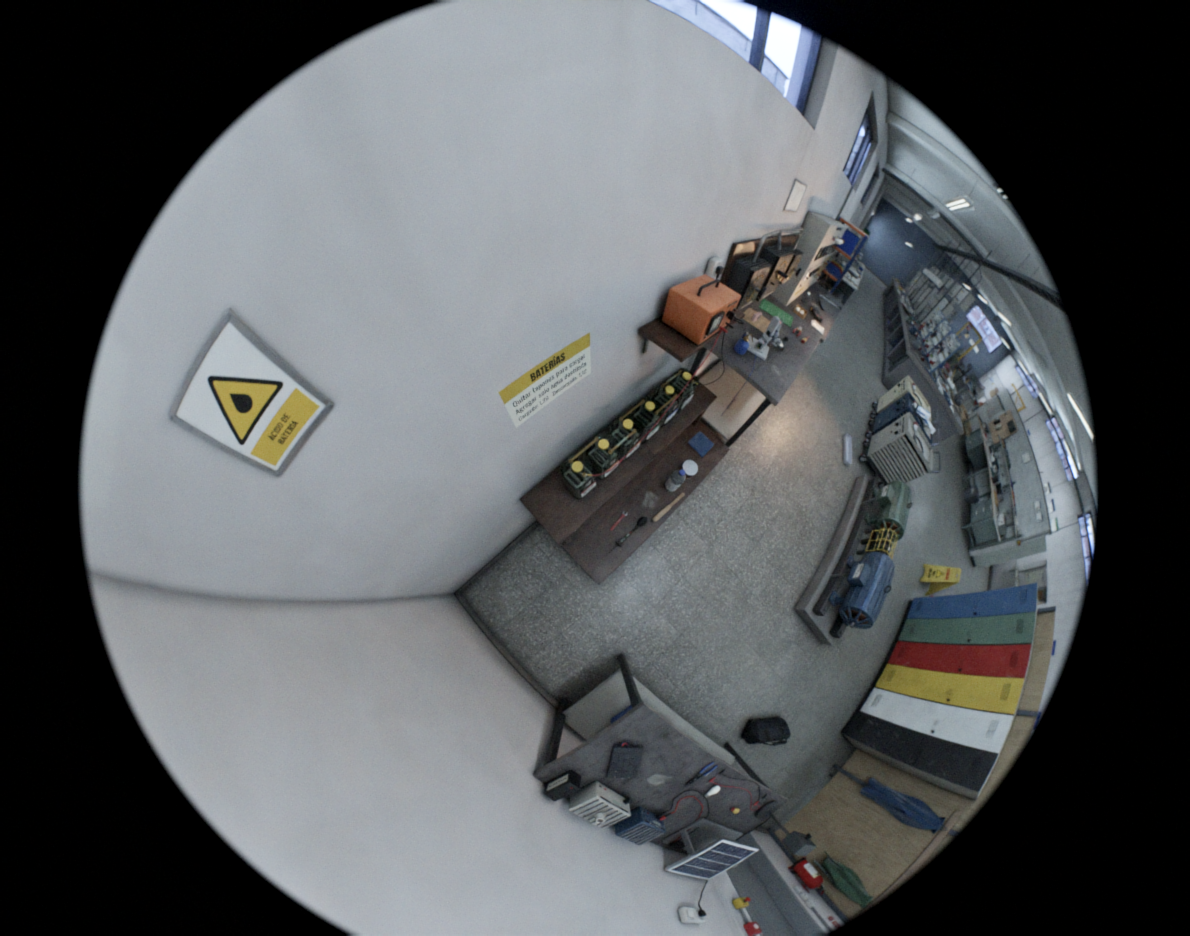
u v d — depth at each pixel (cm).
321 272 16.7
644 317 87.5
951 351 100.9
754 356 134.4
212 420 12.1
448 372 51.2
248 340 12.7
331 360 28.1
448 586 149.5
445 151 13.6
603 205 38.1
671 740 76.0
